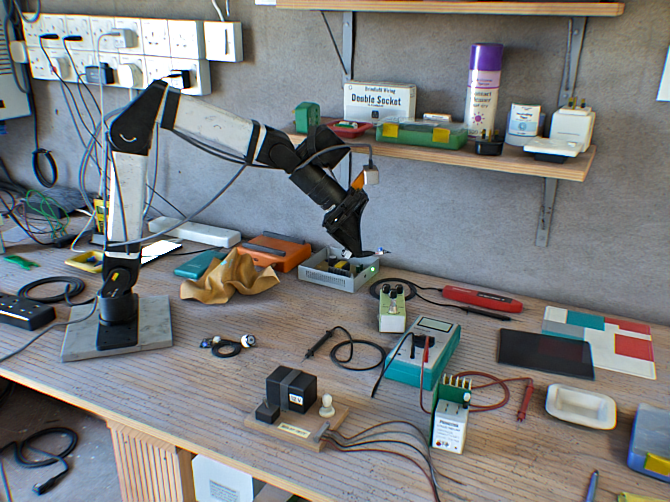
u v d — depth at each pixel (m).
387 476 0.801
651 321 1.208
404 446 0.855
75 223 1.672
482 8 0.971
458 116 1.234
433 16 1.185
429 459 0.832
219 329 1.149
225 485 1.715
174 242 1.533
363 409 0.930
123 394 0.956
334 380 1.001
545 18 1.097
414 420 0.908
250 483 1.659
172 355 1.062
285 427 0.870
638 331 1.170
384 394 0.967
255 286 1.241
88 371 1.013
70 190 1.821
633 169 1.122
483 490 0.781
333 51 1.308
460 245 1.336
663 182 1.107
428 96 1.247
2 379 2.400
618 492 0.784
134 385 0.978
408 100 1.201
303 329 1.154
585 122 1.052
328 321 1.185
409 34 1.219
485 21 1.145
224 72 1.452
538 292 1.293
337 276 1.302
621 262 1.192
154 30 1.451
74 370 1.015
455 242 1.339
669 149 1.083
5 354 1.058
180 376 1.004
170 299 1.260
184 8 1.439
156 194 1.705
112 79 1.556
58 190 1.818
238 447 0.847
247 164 1.056
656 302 1.190
